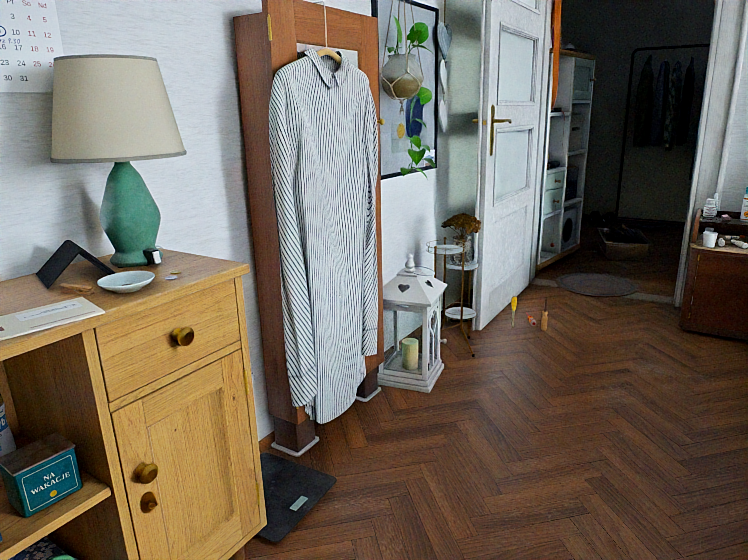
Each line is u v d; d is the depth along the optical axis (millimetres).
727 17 2596
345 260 1806
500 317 2965
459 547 1409
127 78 999
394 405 2105
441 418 2007
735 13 2575
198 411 1109
